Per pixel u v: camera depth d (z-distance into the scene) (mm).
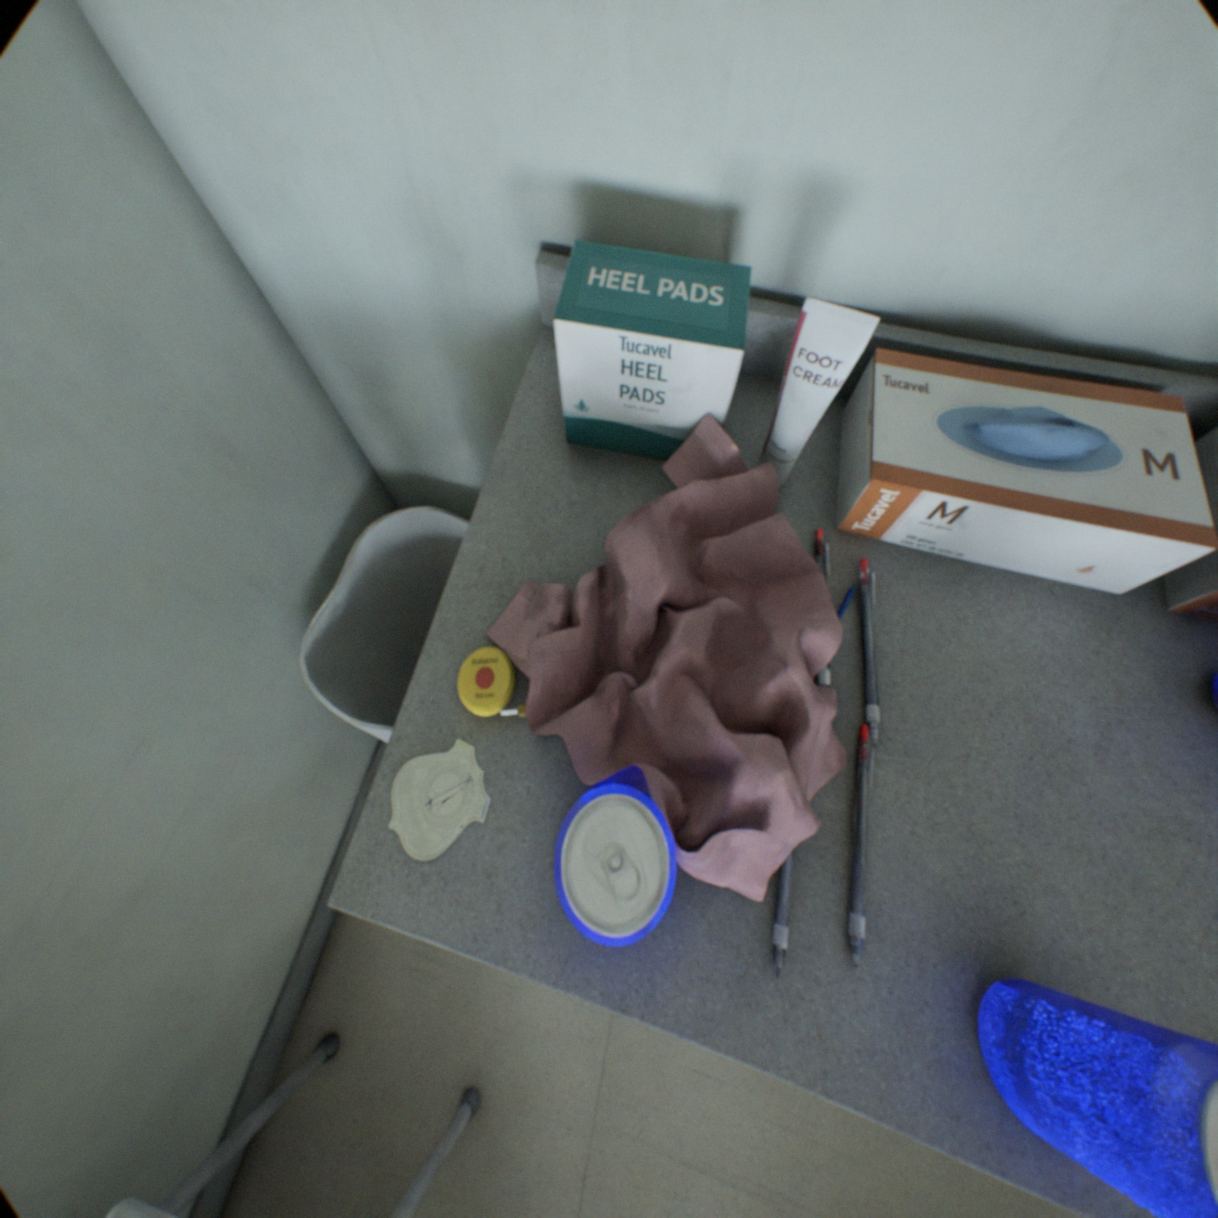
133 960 665
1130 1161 222
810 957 322
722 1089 1004
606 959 321
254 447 672
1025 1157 292
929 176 364
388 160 460
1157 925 332
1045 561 401
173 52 447
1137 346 422
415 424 780
